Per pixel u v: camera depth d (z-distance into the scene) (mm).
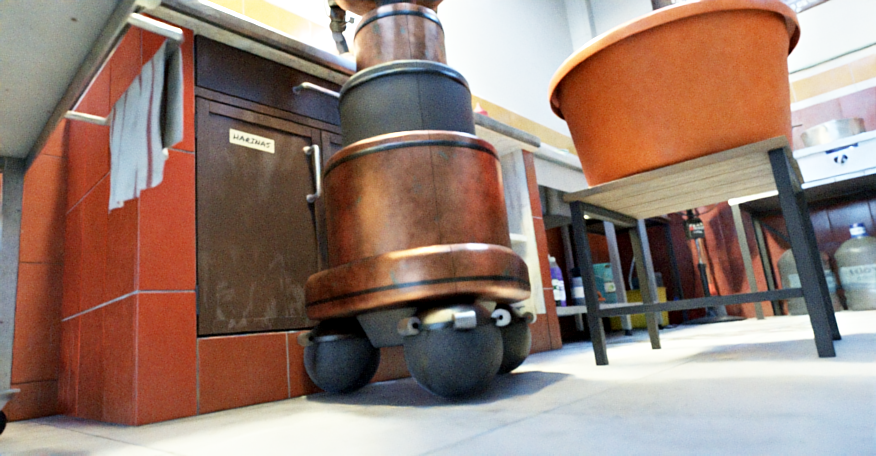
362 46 1116
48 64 688
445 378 778
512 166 2129
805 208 1262
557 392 796
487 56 3292
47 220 1370
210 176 1095
